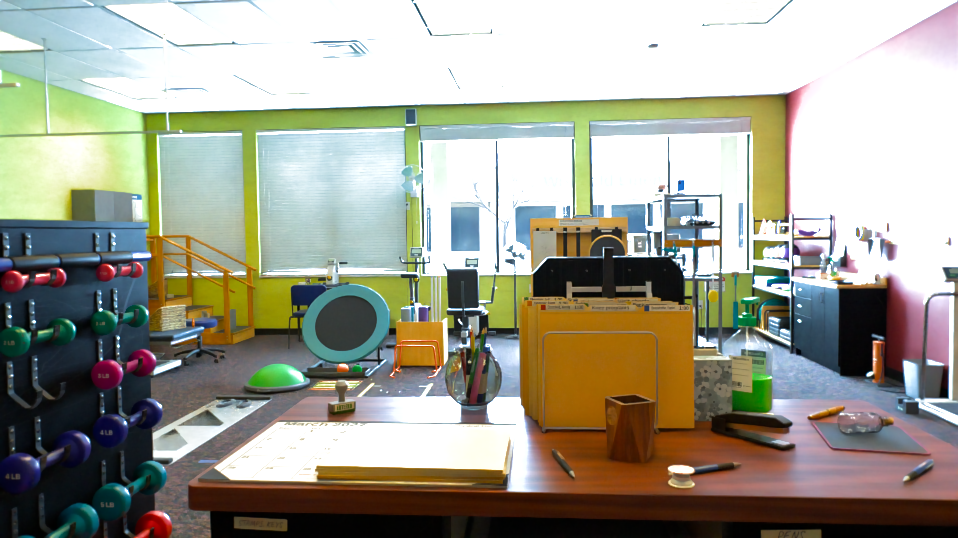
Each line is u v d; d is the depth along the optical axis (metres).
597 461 1.223
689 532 1.346
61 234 1.450
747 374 1.522
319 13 5.827
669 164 9.933
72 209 8.766
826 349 7.294
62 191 8.594
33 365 1.362
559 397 1.415
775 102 9.708
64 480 1.452
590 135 9.949
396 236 10.275
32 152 8.086
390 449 1.218
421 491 1.098
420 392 6.556
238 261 10.334
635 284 3.704
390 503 1.102
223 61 7.386
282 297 10.418
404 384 6.913
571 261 3.727
